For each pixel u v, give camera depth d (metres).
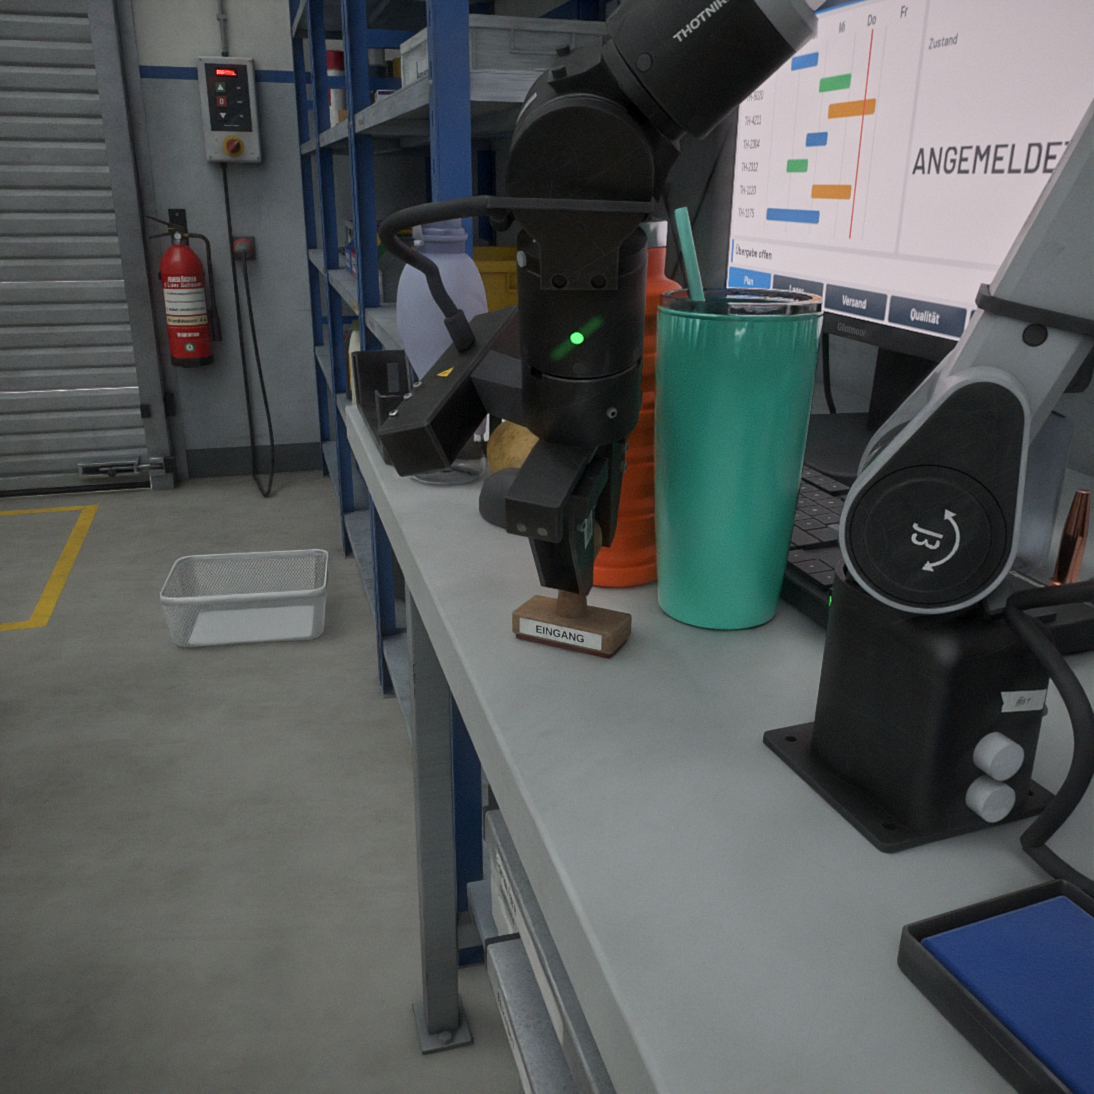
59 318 3.559
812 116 0.940
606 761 0.445
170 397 3.767
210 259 3.621
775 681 0.518
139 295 3.569
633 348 0.447
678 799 0.418
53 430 3.669
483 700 0.497
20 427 3.633
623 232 0.392
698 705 0.494
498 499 0.738
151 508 3.599
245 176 3.646
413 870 1.723
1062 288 0.338
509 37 1.526
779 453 0.535
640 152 0.372
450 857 1.288
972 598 0.364
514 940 0.759
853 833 0.397
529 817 0.414
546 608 0.562
